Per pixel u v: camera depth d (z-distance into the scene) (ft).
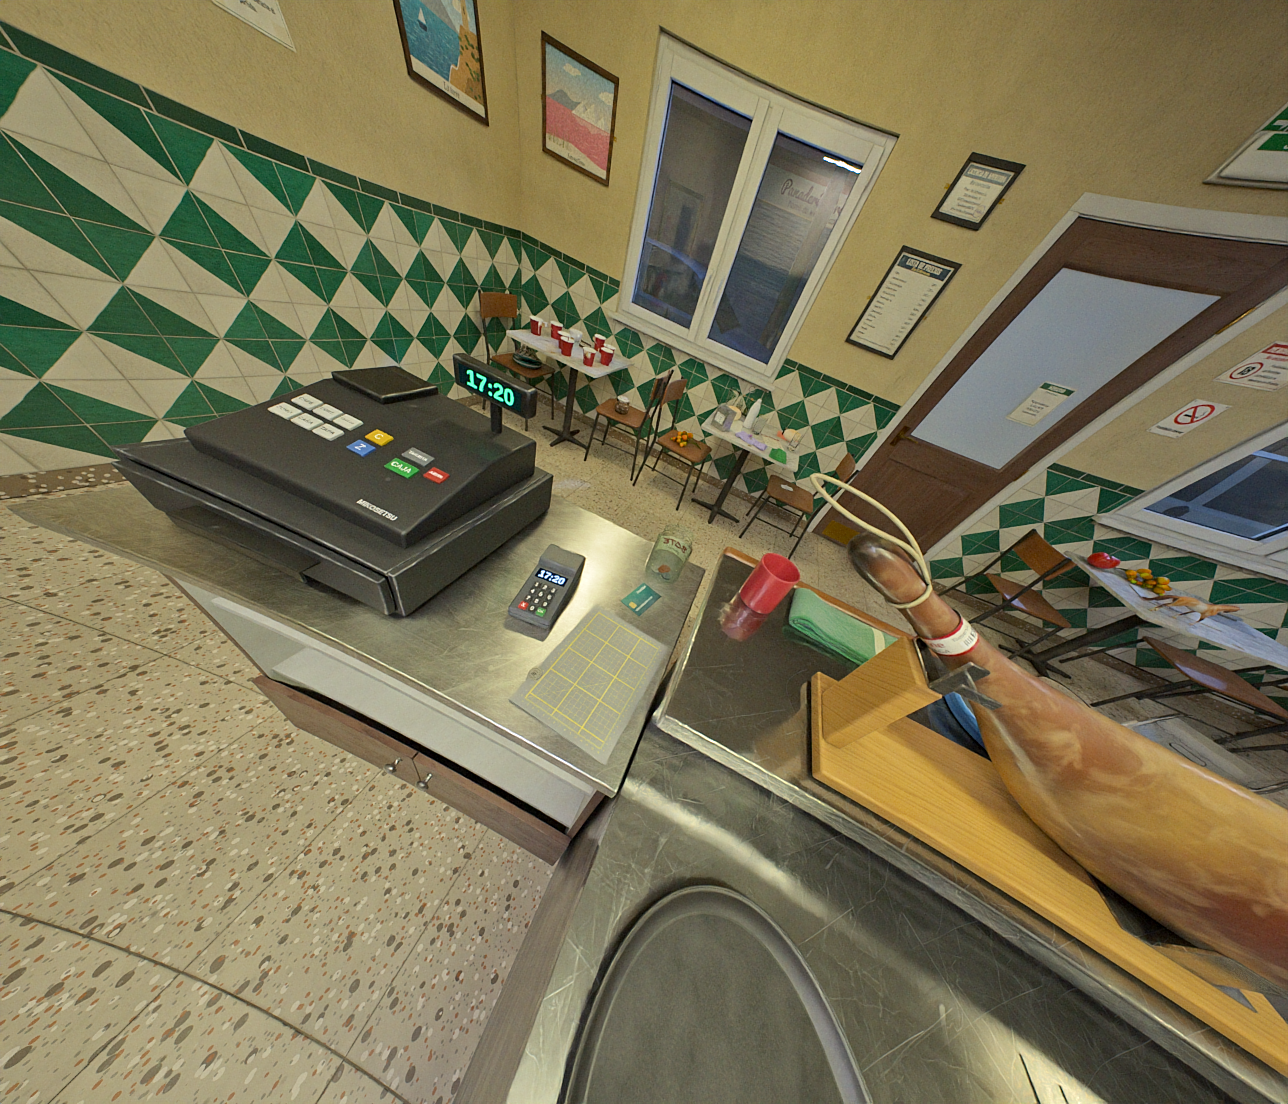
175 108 4.789
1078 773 1.255
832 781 1.569
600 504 8.508
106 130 4.548
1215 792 1.213
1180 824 1.227
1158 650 8.328
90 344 4.862
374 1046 2.928
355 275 6.498
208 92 4.919
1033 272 6.813
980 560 9.682
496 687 1.792
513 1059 1.351
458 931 3.311
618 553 2.790
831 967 1.604
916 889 1.918
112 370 5.027
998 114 6.192
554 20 7.254
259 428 1.909
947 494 9.066
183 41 4.748
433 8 6.360
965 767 1.826
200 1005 2.917
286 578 1.890
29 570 4.478
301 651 3.228
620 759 1.728
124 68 4.546
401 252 6.958
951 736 2.064
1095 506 8.344
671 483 10.351
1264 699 7.903
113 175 4.631
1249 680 9.502
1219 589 8.633
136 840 3.310
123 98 4.573
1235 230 6.238
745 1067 1.355
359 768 3.848
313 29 5.424
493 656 1.899
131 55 4.559
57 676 3.905
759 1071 1.361
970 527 9.310
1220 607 6.894
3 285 4.442
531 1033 1.268
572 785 2.315
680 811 1.799
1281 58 5.692
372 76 5.966
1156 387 7.153
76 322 4.757
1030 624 10.230
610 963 1.347
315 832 3.490
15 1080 2.742
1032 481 8.397
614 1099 1.237
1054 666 9.465
